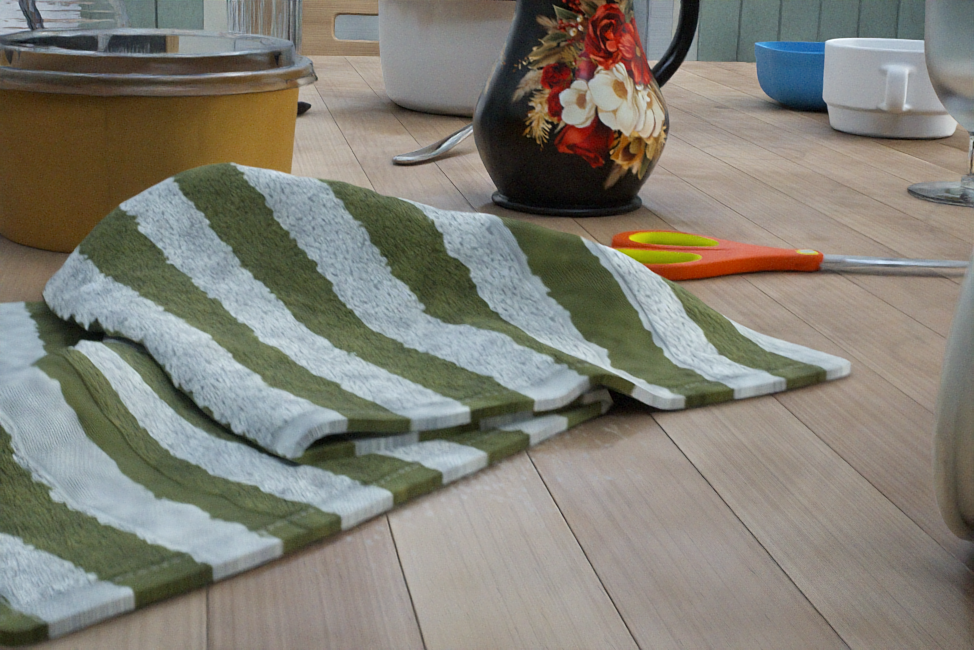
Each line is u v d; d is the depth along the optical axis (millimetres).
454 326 538
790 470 457
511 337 515
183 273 559
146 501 407
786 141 1100
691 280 685
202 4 3340
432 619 356
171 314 522
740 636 353
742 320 621
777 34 3552
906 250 759
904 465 464
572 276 561
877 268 719
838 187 924
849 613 366
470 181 907
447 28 1143
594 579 380
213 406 466
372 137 1059
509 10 1132
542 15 801
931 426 500
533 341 513
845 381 545
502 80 811
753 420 501
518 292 560
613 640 349
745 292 666
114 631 346
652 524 414
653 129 810
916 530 416
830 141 1106
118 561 371
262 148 713
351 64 1508
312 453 437
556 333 546
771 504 431
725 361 546
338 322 545
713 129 1147
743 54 3549
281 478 426
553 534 406
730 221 815
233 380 475
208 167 600
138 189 686
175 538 385
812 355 559
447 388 483
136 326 504
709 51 3535
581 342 542
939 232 804
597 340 543
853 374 554
